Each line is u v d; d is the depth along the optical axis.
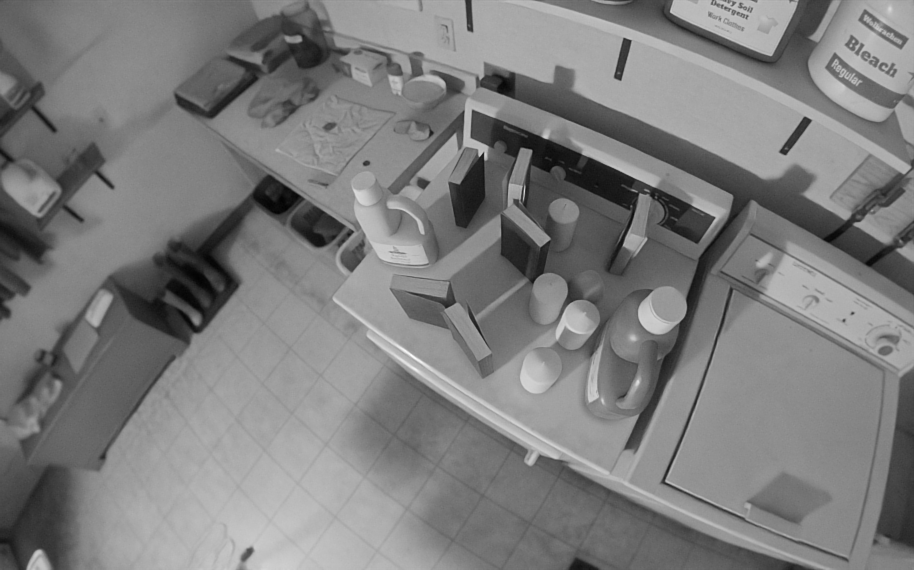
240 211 2.056
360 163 1.077
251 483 1.310
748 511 0.546
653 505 0.854
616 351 0.626
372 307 0.837
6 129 0.681
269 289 1.839
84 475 1.184
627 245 0.761
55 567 0.852
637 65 0.841
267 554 1.144
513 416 0.707
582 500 1.310
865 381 0.673
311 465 1.378
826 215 0.795
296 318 1.754
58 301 1.150
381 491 1.335
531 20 0.904
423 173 1.886
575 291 0.789
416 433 1.473
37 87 0.786
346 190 1.023
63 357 1.122
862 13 0.338
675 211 0.839
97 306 1.216
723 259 0.825
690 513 0.580
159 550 1.065
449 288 0.684
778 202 0.870
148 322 1.410
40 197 0.875
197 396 1.507
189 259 1.666
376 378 1.602
